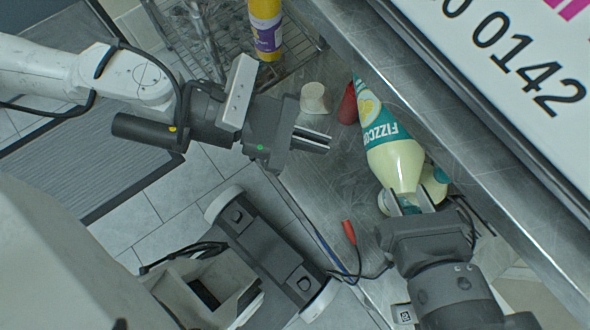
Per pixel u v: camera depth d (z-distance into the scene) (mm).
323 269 1425
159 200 1500
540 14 263
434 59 342
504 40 288
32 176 1521
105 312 165
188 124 444
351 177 897
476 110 335
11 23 1329
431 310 362
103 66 403
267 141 464
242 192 1362
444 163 372
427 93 368
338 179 895
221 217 1272
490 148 351
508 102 308
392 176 493
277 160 462
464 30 309
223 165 1545
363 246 849
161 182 1522
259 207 1494
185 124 444
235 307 625
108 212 1482
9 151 1551
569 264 321
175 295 580
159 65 409
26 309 146
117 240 1452
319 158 911
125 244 1447
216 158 1554
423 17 332
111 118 1598
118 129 433
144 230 1464
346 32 388
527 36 275
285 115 476
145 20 1507
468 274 368
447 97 367
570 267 320
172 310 588
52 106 1618
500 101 316
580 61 257
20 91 437
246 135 460
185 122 405
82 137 1573
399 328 799
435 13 321
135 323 190
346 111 858
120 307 191
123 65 416
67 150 1555
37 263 163
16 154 1546
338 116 924
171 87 426
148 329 202
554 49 266
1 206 173
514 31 280
